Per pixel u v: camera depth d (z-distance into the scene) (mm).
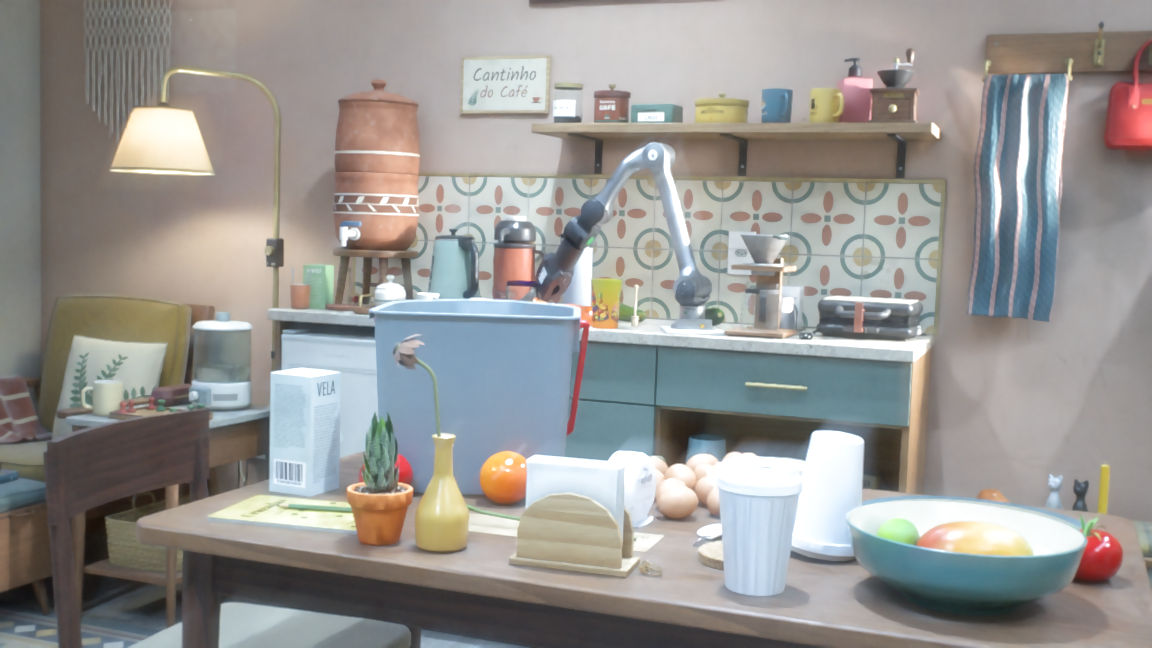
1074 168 3147
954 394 3290
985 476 3274
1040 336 3202
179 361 3964
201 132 4122
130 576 3328
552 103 3657
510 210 3718
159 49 4136
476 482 1768
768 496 1302
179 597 3693
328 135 3944
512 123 3708
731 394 3036
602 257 3619
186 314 3998
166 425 2091
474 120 3753
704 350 3054
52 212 4377
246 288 4096
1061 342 3184
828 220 3372
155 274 4229
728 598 1314
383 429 1486
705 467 1808
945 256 3276
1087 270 3151
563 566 1399
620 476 1395
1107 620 1279
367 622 2076
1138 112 3013
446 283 3568
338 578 1518
